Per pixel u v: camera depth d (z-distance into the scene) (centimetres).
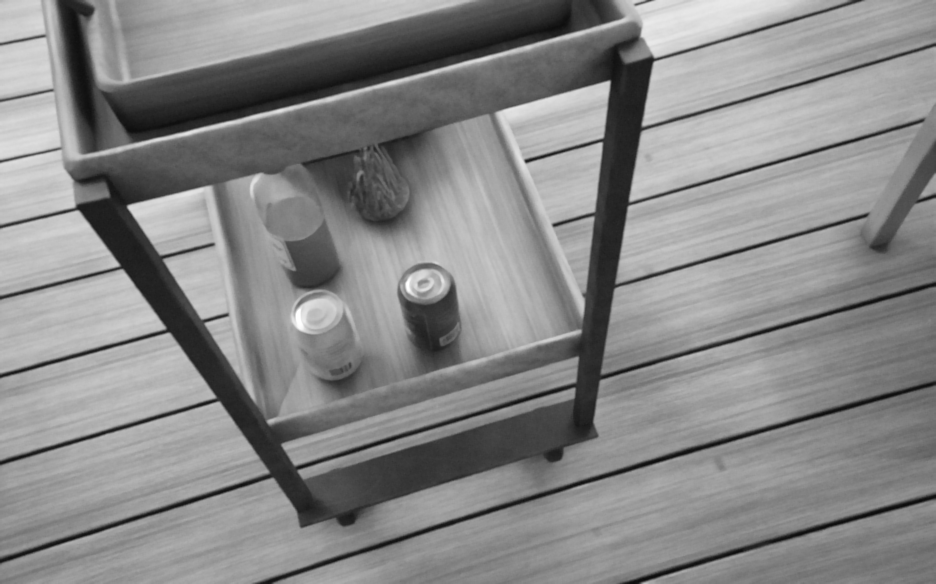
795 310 143.2
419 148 124.2
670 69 170.3
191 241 157.2
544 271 112.9
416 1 71.1
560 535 127.5
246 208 120.8
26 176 166.4
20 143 170.4
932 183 153.5
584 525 128.0
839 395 135.7
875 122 160.7
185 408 141.6
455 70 63.5
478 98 65.9
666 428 134.5
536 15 67.8
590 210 155.4
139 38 70.7
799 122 161.9
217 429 139.0
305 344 98.7
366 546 128.6
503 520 129.1
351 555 129.6
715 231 151.5
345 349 101.3
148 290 70.1
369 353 108.6
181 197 162.2
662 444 133.3
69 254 157.3
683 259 149.2
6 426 141.7
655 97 167.1
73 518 133.7
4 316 151.7
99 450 138.7
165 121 66.4
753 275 146.8
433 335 103.5
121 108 64.6
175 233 158.3
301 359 108.7
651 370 139.4
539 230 114.5
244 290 114.2
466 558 126.7
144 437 139.2
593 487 130.7
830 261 147.2
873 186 154.0
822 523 126.6
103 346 147.8
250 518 131.7
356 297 112.7
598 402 137.2
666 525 127.4
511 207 118.2
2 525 133.9
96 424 140.8
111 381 144.4
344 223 118.6
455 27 66.5
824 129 160.7
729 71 169.0
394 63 67.7
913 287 144.1
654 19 177.0
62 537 132.4
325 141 65.2
